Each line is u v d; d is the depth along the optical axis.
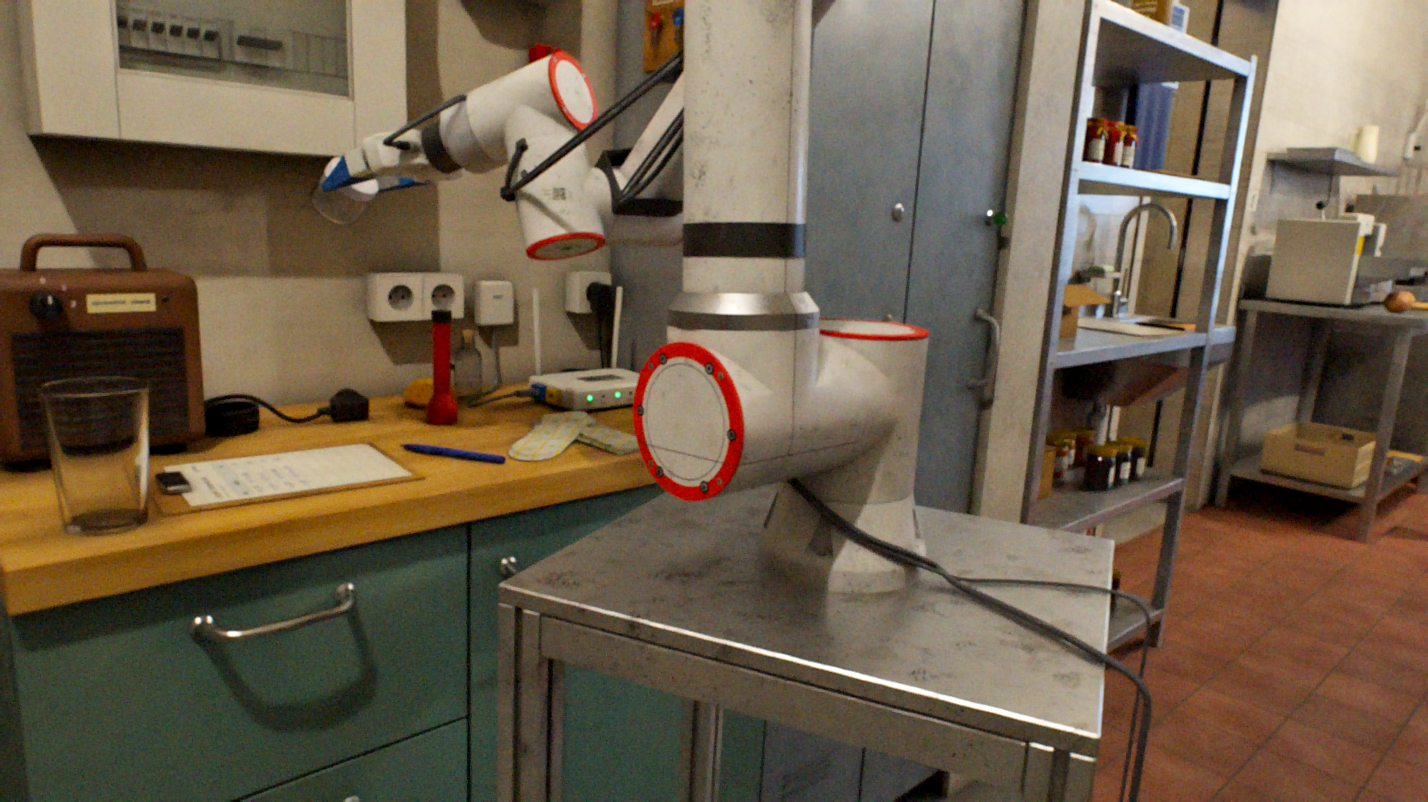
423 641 0.987
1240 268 3.788
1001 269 1.682
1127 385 2.751
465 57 1.383
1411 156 5.297
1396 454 4.391
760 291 0.651
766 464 0.660
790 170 0.648
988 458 1.746
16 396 0.910
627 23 1.531
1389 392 3.543
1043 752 0.583
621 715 1.209
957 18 1.463
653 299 1.552
